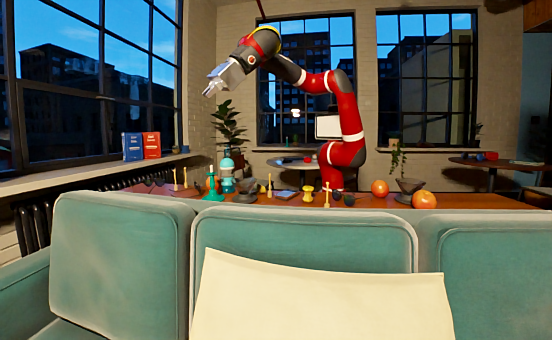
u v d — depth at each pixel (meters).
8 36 0.768
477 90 2.378
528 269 0.250
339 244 0.336
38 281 0.450
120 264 0.383
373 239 0.331
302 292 0.242
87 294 0.406
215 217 0.403
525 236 0.275
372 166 2.676
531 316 0.243
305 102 2.859
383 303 0.220
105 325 0.376
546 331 0.238
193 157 2.399
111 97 1.343
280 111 2.938
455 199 0.691
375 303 0.221
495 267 0.265
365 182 2.714
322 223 0.365
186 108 2.252
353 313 0.212
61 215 0.443
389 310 0.213
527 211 0.416
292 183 2.912
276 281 0.260
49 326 0.434
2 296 0.381
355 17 2.559
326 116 1.121
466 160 1.571
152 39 1.722
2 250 0.715
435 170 2.514
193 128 2.394
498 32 2.191
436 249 0.307
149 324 0.356
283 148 2.666
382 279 0.257
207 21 2.619
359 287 0.243
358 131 0.826
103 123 1.292
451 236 0.304
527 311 0.245
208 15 2.636
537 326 0.241
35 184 0.714
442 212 0.449
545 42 2.086
